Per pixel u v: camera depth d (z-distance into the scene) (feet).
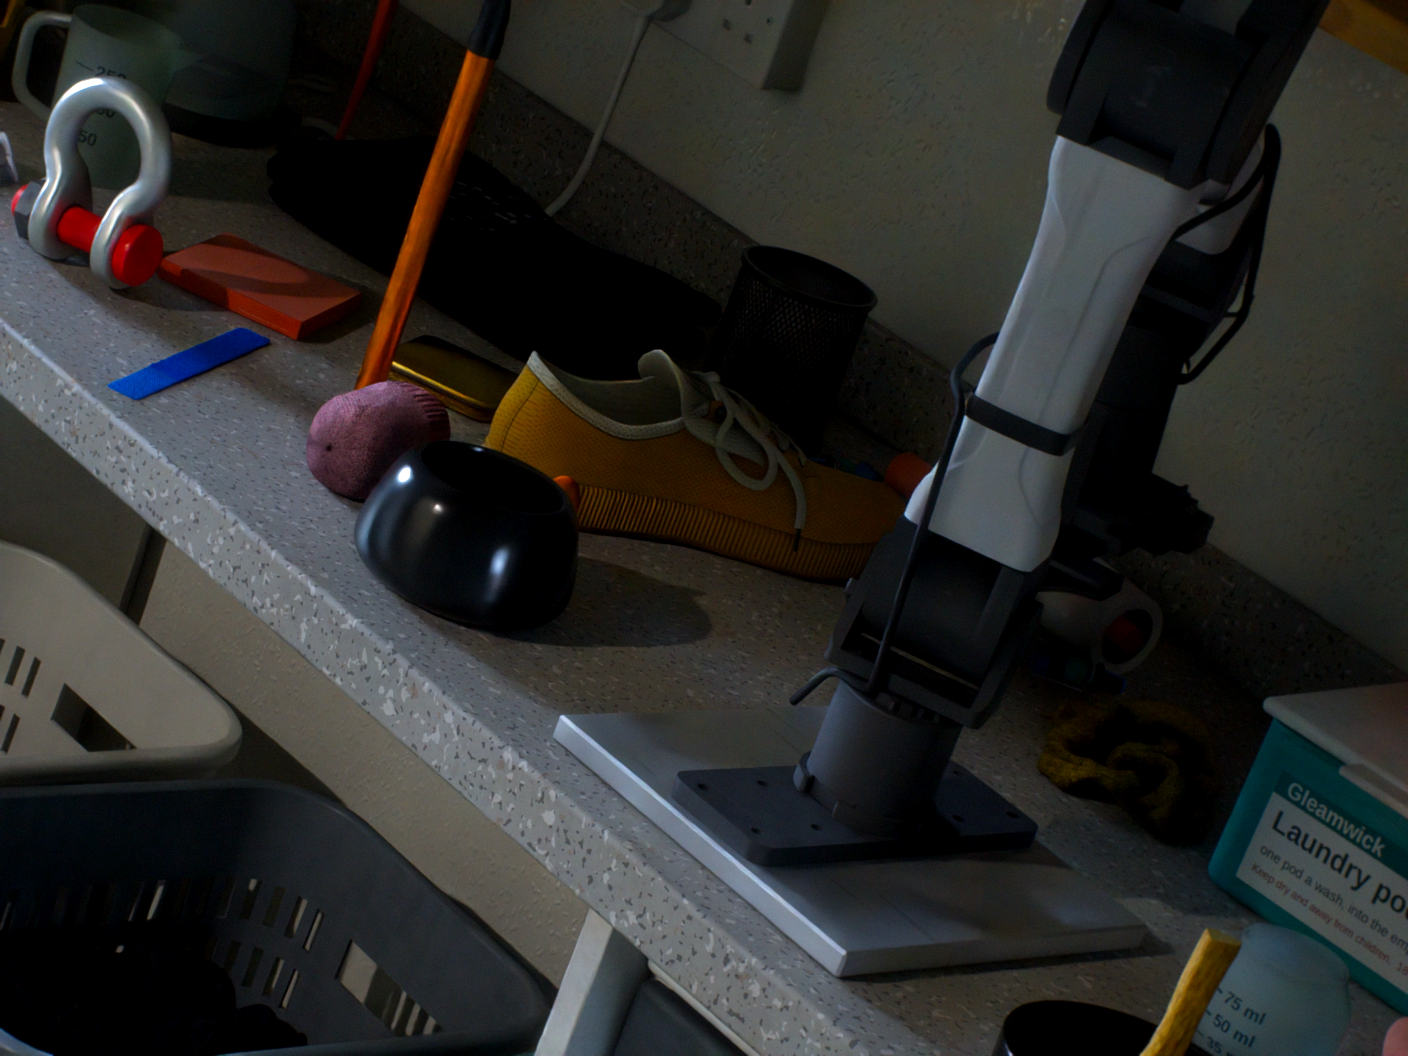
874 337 8.300
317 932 9.733
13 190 7.886
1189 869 6.712
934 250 8.256
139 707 9.450
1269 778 6.585
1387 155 7.441
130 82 7.438
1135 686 7.444
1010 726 7.040
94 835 8.698
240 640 9.942
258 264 7.843
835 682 6.951
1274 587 7.604
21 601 9.721
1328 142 7.537
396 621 6.541
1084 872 6.548
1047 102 5.970
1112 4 5.943
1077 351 6.001
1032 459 6.057
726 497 7.287
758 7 8.457
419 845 9.454
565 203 8.755
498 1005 8.570
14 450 9.679
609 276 8.211
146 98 7.414
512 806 6.217
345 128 8.614
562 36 9.068
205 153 8.537
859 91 8.405
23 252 7.574
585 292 7.981
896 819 6.202
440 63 9.285
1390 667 7.397
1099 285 5.970
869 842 6.162
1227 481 7.714
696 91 8.757
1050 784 6.852
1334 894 6.508
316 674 9.727
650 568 7.157
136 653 9.464
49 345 7.167
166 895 8.915
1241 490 7.690
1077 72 5.922
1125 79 5.880
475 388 7.596
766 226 8.605
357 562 6.718
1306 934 6.549
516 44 9.180
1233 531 7.705
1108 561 7.854
